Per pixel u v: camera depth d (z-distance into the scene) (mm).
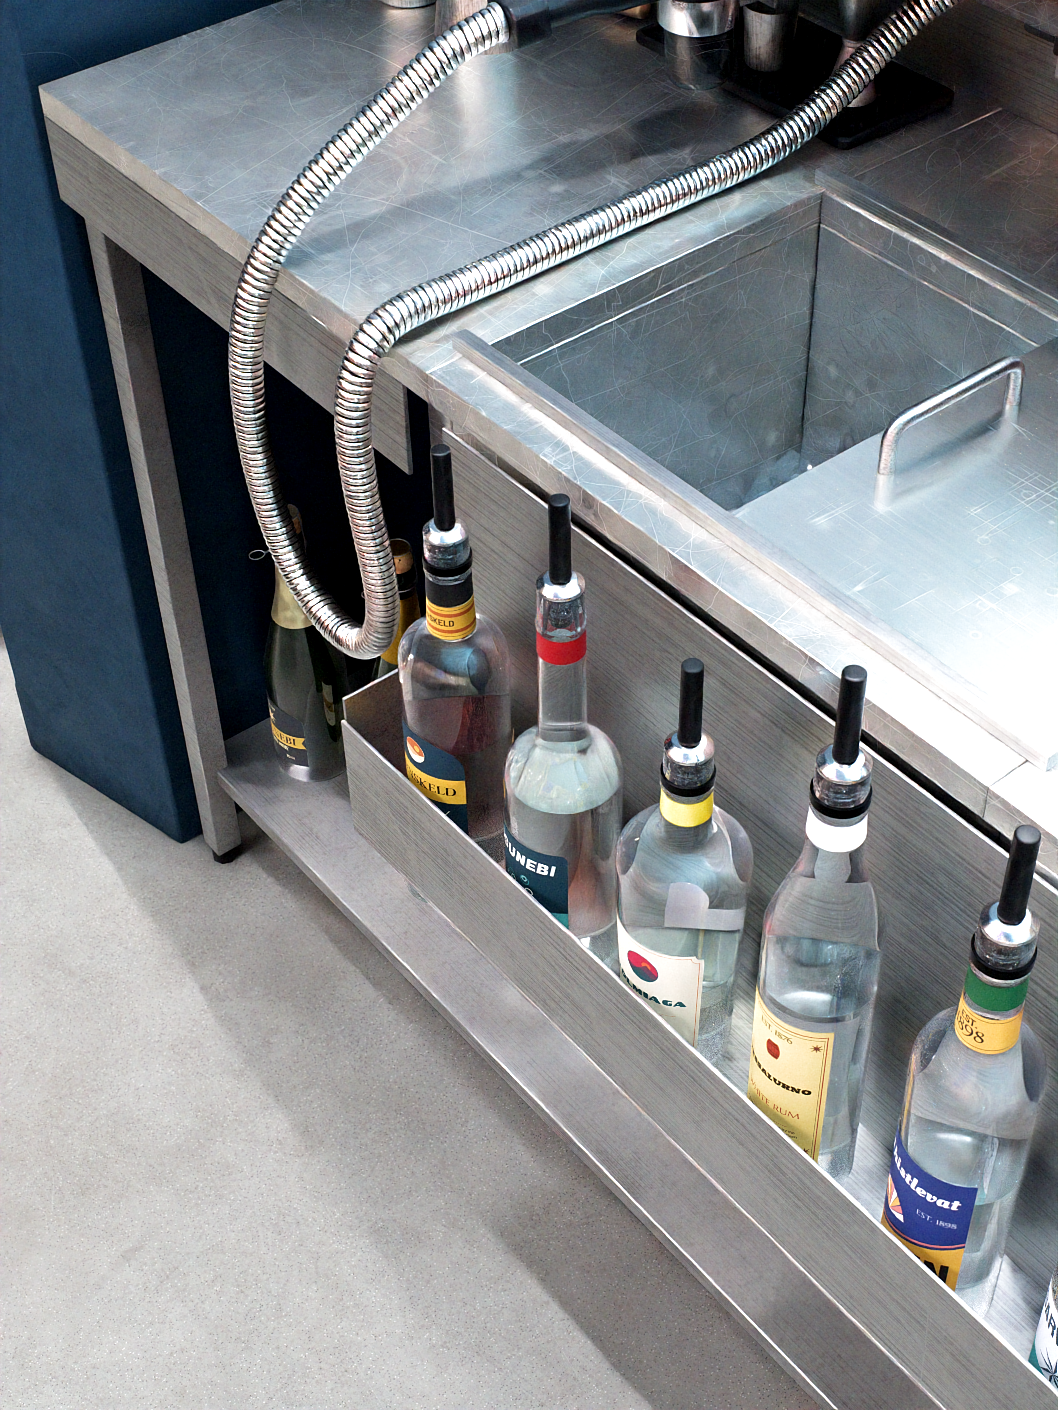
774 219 1457
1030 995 1087
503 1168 1946
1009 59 1527
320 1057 2045
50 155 1689
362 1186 1935
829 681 1115
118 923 2178
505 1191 1927
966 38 1551
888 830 1125
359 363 1329
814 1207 1176
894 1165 1125
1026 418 1262
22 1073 2040
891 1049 1227
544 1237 1891
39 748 2355
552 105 1576
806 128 1484
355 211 1470
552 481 1256
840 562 1167
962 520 1192
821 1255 1197
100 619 2078
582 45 1648
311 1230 1902
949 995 1150
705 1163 1269
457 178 1500
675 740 1155
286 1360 1808
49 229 1736
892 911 1158
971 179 1480
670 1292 1847
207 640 2109
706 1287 1710
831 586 1142
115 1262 1883
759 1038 1178
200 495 1996
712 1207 1747
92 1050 2058
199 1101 2010
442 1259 1877
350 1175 1944
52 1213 1923
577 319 1384
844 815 1044
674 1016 1268
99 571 2021
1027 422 1259
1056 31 1285
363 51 1650
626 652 1267
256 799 2110
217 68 1635
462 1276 1864
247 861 2237
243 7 1729
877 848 1141
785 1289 1690
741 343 1510
